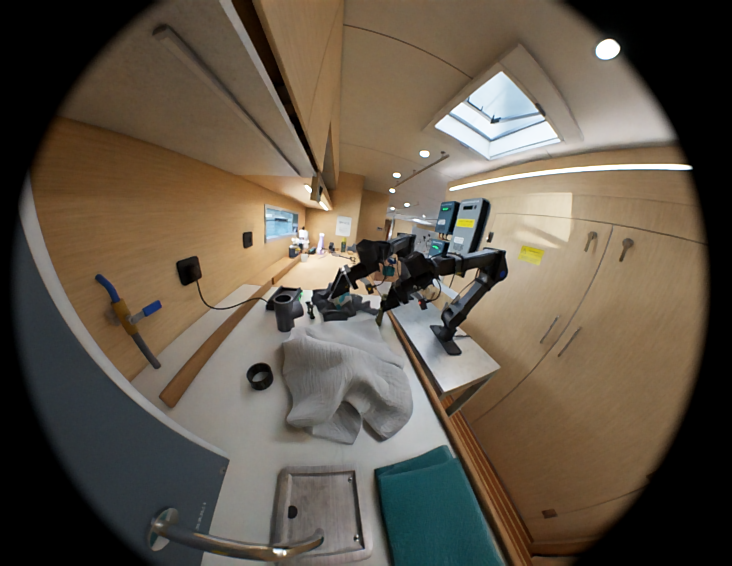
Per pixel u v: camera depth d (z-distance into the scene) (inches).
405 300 18.34
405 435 8.55
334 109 17.78
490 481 16.40
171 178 8.05
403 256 28.43
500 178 29.96
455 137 24.02
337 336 14.31
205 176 12.31
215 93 3.15
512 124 19.72
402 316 28.32
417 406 10.92
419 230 183.35
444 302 54.31
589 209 11.41
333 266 47.53
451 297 49.12
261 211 29.36
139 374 5.83
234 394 8.77
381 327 21.68
